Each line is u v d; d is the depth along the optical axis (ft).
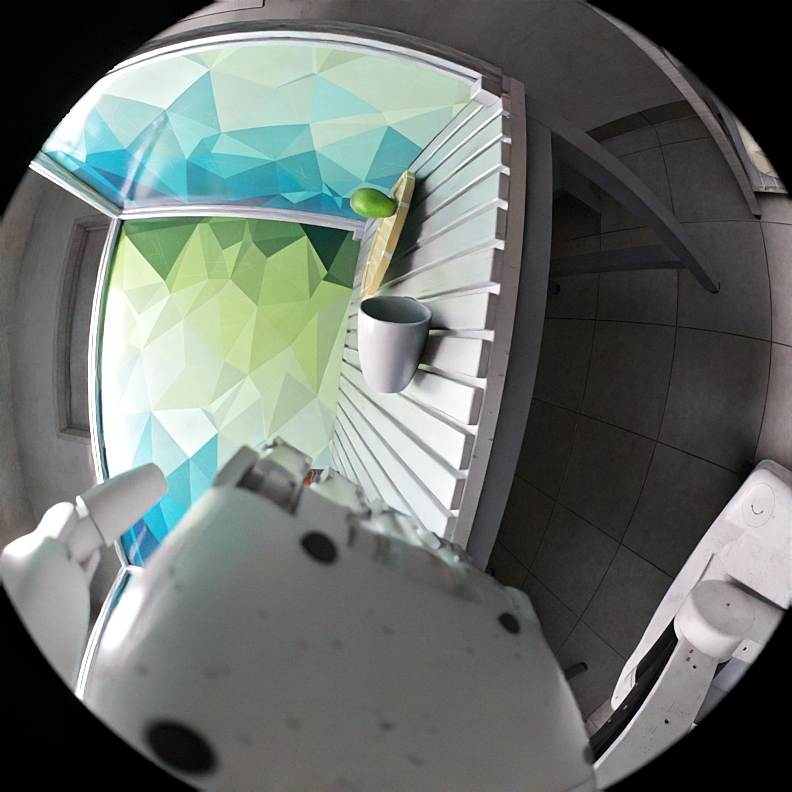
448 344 1.117
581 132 0.932
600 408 3.091
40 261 1.992
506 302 0.925
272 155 1.626
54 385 2.547
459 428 1.038
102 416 2.481
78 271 2.604
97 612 3.135
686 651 0.551
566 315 3.640
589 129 2.491
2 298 1.487
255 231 2.711
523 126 0.817
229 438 3.044
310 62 0.755
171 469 2.876
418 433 1.298
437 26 1.408
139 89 0.531
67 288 2.463
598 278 3.117
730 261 1.469
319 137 1.439
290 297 2.976
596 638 2.408
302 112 1.163
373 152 1.615
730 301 1.557
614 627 2.252
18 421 2.244
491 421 0.989
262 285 2.861
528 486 4.073
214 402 2.928
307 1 0.936
